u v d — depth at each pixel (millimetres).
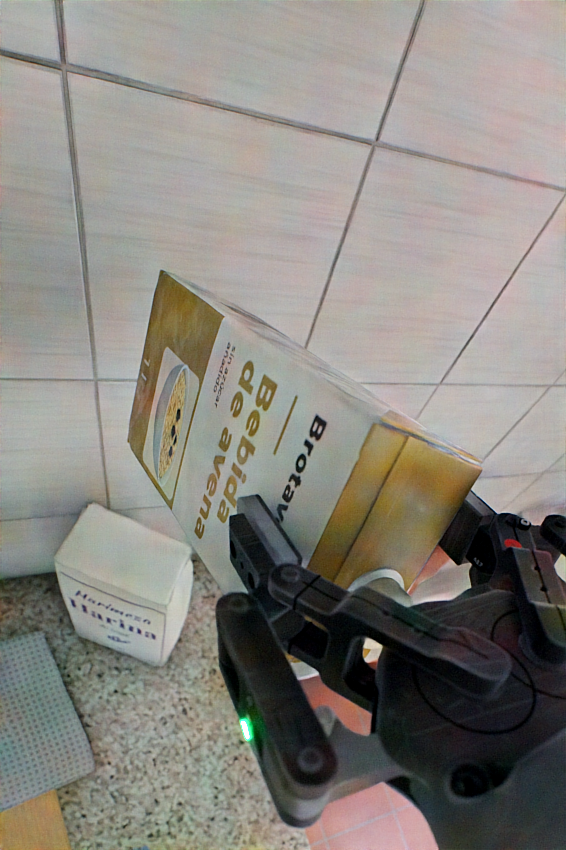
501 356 438
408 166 269
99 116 211
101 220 246
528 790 92
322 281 315
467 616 136
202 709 539
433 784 108
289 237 283
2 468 375
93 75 200
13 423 341
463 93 245
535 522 813
